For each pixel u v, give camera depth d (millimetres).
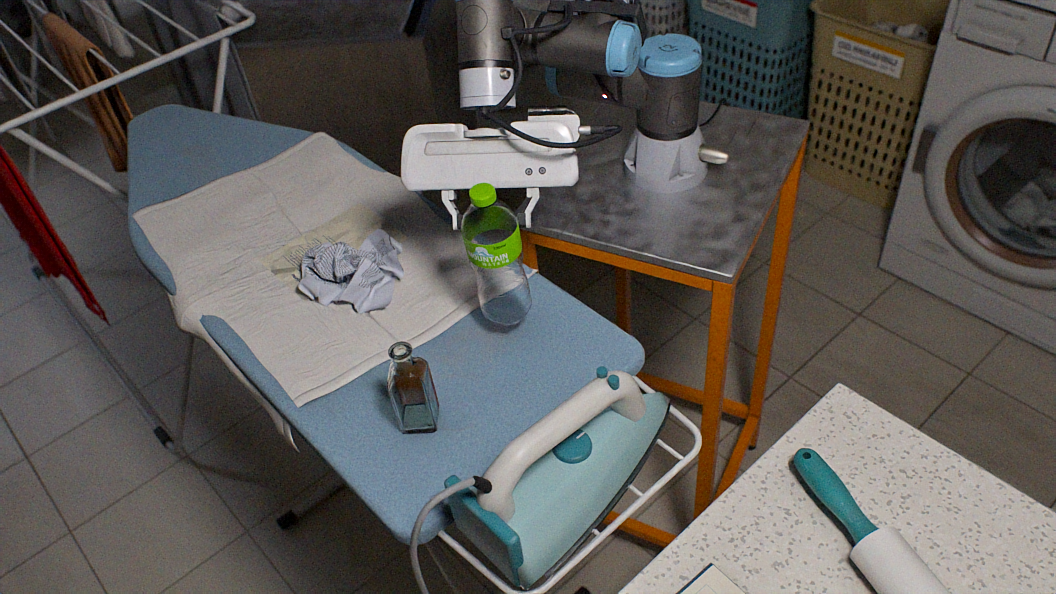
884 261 2337
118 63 3676
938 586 780
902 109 2303
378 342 1101
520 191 2779
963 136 1917
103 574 1913
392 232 1260
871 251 2433
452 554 1871
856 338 2208
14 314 2569
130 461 2133
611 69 982
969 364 2115
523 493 857
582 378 1030
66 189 3022
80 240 2802
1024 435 1957
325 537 1930
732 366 2178
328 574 1863
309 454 2099
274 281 1205
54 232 1727
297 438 2138
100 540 1977
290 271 1217
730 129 1387
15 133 1520
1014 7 1727
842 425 972
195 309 1176
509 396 1020
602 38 968
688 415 2081
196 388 2289
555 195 1304
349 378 1061
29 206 1667
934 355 2145
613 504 917
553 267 2504
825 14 2297
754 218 1225
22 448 2194
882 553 806
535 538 835
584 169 1345
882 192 2518
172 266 1246
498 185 969
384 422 1009
